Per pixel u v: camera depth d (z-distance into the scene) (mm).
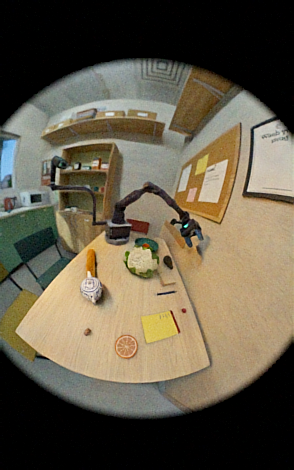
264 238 127
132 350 149
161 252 762
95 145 683
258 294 106
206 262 380
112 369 85
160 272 496
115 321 233
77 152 786
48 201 1106
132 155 925
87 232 1109
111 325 216
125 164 986
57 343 91
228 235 276
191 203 594
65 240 1177
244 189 185
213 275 313
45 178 923
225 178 270
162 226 1405
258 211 147
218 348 120
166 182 1101
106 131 701
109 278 409
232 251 246
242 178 190
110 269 467
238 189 219
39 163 740
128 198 580
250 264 162
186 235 398
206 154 380
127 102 433
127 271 485
